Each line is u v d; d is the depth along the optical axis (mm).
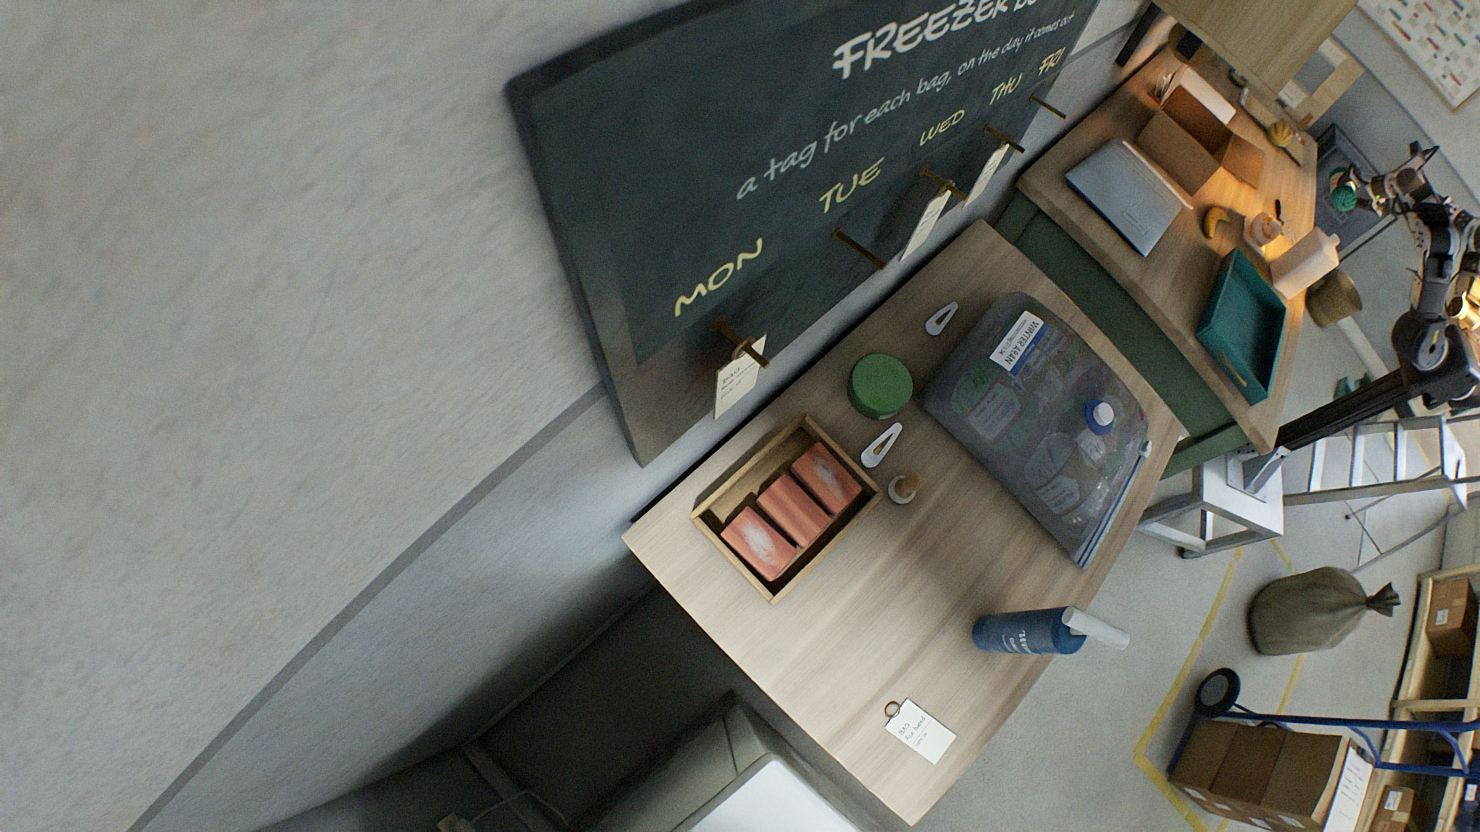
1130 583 1551
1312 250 783
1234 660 1451
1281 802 831
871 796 1308
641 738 1341
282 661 274
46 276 64
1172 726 1370
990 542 713
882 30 240
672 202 244
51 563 96
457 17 116
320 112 106
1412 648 1385
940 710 632
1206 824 1224
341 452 211
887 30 243
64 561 101
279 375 155
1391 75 1149
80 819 150
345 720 443
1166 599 1533
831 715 627
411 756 854
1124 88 1119
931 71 316
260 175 104
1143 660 1457
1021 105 539
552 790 1266
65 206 61
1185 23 526
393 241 161
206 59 71
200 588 175
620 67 158
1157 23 914
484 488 349
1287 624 1289
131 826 205
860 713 628
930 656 657
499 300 231
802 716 625
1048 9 359
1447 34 800
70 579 106
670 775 926
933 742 614
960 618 675
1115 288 934
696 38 169
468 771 1125
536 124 154
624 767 1308
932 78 326
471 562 422
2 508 73
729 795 583
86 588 114
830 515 709
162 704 185
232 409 144
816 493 696
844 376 784
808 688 638
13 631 86
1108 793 1295
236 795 336
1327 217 1676
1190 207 931
